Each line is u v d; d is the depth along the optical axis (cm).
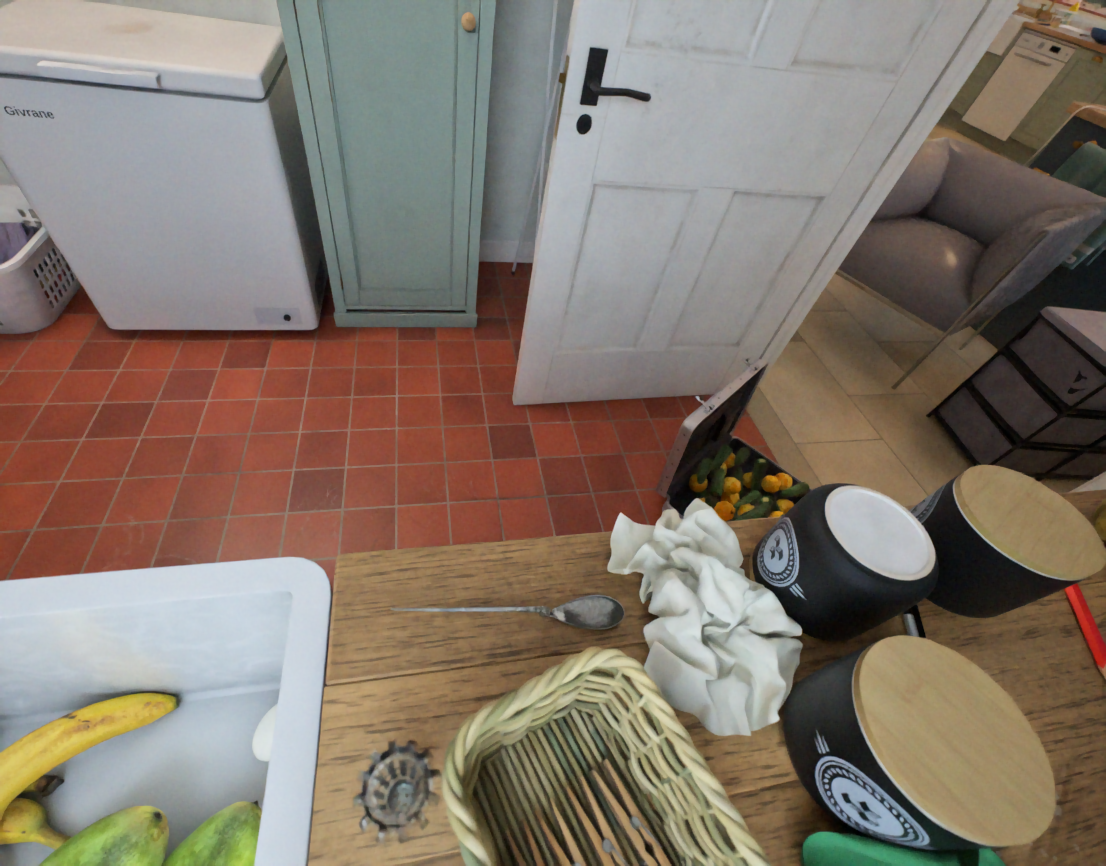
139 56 121.5
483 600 38.4
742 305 164.6
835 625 36.9
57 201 139.3
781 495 158.6
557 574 40.7
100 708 45.6
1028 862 32.0
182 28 140.4
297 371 176.1
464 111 145.5
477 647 36.1
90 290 159.9
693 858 28.2
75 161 132.9
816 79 113.8
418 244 175.5
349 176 154.6
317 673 34.4
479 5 128.0
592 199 126.1
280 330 188.9
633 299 153.6
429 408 173.0
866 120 123.6
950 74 121.9
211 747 48.9
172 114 128.4
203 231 151.6
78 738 43.7
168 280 161.5
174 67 121.4
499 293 224.0
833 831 31.6
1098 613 45.2
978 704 28.3
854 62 113.8
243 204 147.6
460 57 135.5
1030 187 202.4
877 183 141.1
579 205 125.6
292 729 32.1
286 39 126.7
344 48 130.6
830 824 31.8
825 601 35.9
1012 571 36.8
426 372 184.5
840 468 180.5
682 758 26.6
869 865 30.5
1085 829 33.6
